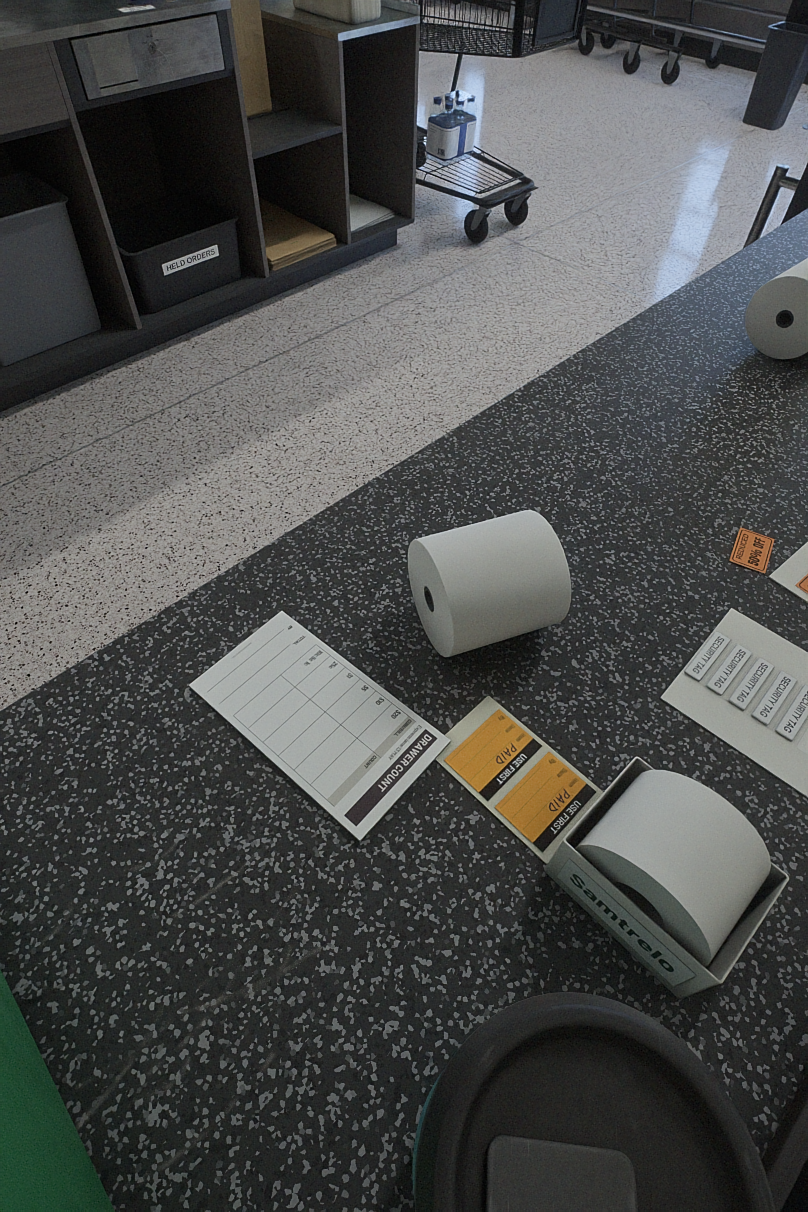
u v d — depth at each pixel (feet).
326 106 7.288
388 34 7.506
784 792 1.267
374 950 1.089
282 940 1.097
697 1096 0.517
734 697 1.381
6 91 5.126
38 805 1.230
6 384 6.382
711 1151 0.511
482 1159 0.508
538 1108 0.528
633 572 1.604
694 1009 1.044
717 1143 0.507
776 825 1.227
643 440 1.915
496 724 1.340
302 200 8.435
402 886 1.152
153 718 1.344
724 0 14.179
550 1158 0.501
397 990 1.055
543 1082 0.538
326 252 8.133
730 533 1.689
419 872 1.166
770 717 1.353
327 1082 0.980
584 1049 0.552
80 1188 0.817
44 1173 0.749
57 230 6.114
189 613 1.509
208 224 7.638
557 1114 0.526
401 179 8.514
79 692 1.379
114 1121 0.949
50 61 5.207
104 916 1.115
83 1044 1.005
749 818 1.235
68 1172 0.813
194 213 7.730
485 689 1.397
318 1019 1.029
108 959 1.076
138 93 5.778
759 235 3.966
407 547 1.644
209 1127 0.947
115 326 7.026
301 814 1.227
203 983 1.057
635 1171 0.506
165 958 1.078
